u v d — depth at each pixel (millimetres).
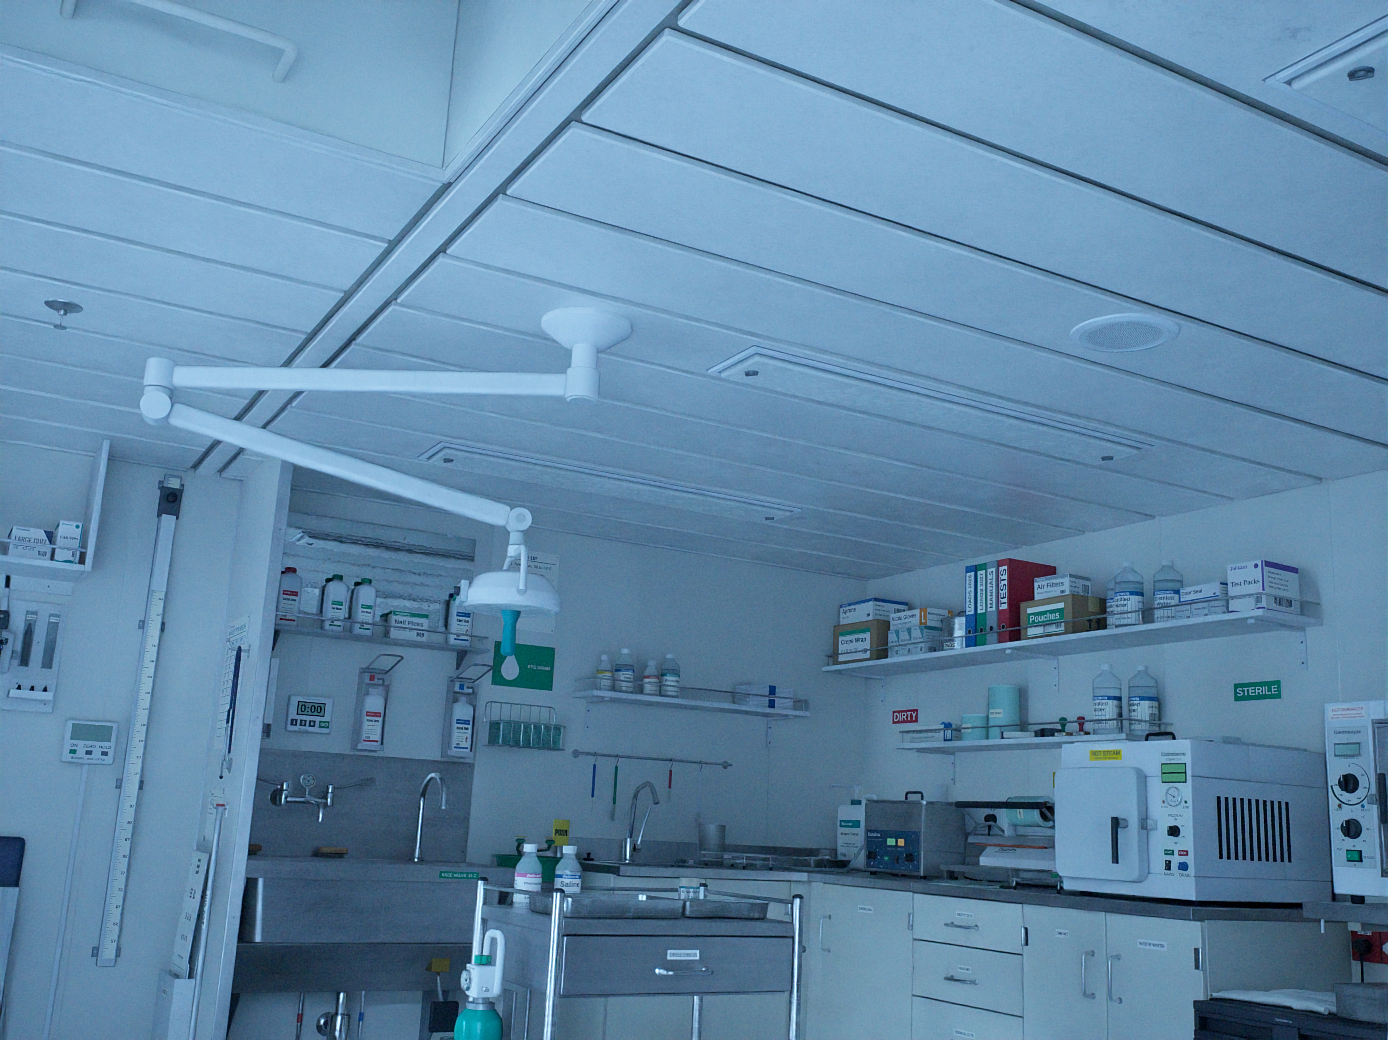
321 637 4616
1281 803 3659
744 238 2507
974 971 4059
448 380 2953
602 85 2046
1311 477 3920
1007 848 4605
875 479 4147
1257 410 3362
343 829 4529
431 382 2955
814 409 3494
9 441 4214
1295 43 1823
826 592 5697
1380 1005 2933
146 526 4398
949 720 5210
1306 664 3894
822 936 4738
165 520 4376
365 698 4587
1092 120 2041
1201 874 3462
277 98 2218
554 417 3675
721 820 5261
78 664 4228
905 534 4875
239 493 4550
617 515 4802
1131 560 4535
